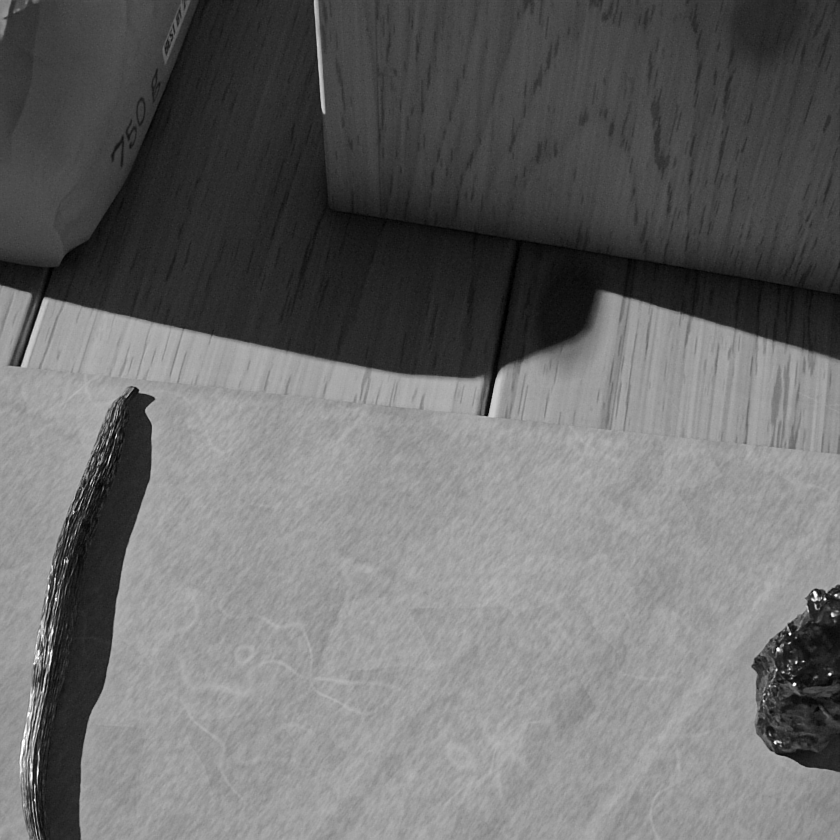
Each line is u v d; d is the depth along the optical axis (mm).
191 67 550
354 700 453
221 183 529
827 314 508
